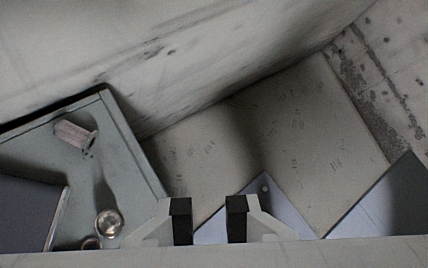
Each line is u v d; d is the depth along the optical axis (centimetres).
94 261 12.0
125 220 60.1
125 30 53.8
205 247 12.6
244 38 88.5
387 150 159.8
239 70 116.9
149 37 60.2
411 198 70.7
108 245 58.6
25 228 52.4
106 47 55.5
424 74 129.0
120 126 63.4
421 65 128.4
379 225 67.5
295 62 160.4
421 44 124.9
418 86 133.1
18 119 62.3
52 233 53.0
